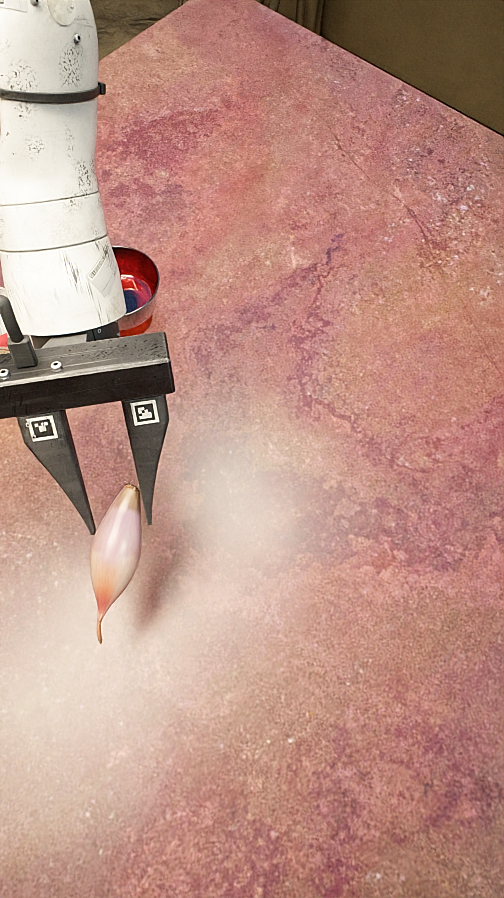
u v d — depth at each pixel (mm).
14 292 391
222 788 530
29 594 594
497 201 808
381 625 587
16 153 346
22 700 556
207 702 558
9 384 344
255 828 519
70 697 557
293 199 803
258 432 667
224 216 790
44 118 340
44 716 551
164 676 566
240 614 589
